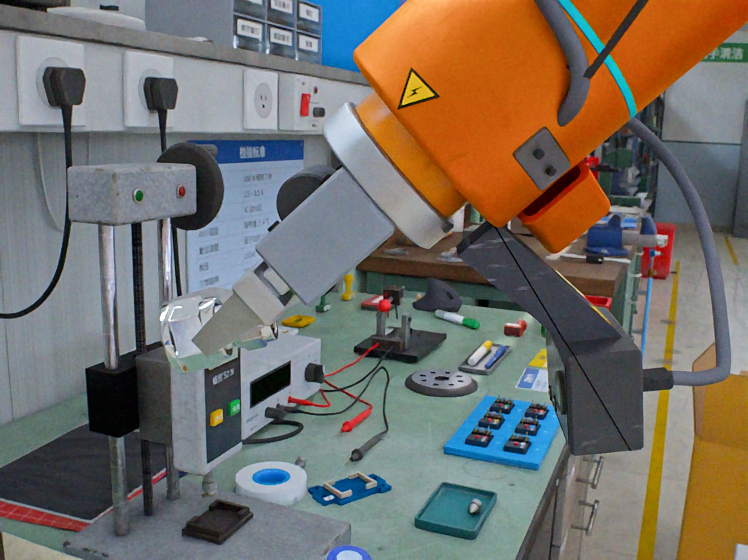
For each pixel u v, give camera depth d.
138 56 0.837
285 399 1.088
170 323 0.337
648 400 3.518
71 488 0.850
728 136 10.028
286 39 1.189
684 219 10.439
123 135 1.213
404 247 2.296
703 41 0.279
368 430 1.066
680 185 0.398
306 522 0.741
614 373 0.311
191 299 0.350
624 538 2.279
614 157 4.511
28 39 0.693
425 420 1.110
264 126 1.104
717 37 0.282
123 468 0.691
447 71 0.272
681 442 3.029
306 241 0.298
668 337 4.662
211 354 0.330
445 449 0.993
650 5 0.261
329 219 0.296
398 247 2.292
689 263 7.555
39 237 1.073
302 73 1.196
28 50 0.694
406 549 0.761
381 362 1.383
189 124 0.953
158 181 0.664
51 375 1.121
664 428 3.174
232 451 0.705
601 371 0.311
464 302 3.303
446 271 2.044
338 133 0.303
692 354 4.303
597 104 0.278
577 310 0.325
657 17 0.263
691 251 8.397
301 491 0.855
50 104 0.724
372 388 1.241
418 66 0.276
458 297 1.786
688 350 4.383
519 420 1.090
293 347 1.124
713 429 1.860
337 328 1.609
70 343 1.152
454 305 1.777
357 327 1.623
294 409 1.055
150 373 0.670
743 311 5.451
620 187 4.884
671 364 4.096
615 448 0.319
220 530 0.697
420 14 0.283
